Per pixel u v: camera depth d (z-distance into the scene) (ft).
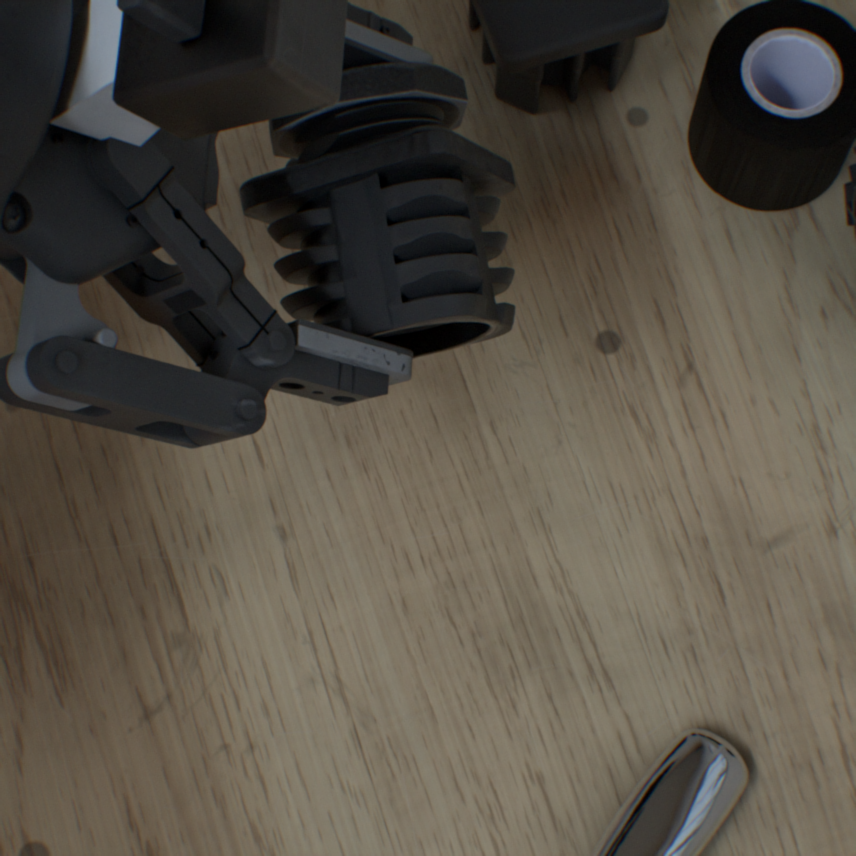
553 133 2.071
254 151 2.073
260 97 1.139
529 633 1.896
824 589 1.903
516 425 1.966
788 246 2.023
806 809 1.834
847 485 1.937
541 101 2.084
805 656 1.882
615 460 1.951
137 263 1.423
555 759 1.856
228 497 1.948
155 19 1.102
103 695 1.886
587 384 1.978
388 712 1.874
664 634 1.893
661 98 2.082
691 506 1.934
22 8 1.202
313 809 1.845
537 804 1.842
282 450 1.963
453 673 1.885
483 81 2.094
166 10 1.098
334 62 1.140
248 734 1.870
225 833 1.840
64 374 1.278
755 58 1.938
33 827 1.845
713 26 2.110
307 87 1.121
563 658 1.887
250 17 1.104
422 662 1.889
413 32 2.115
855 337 1.988
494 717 1.870
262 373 1.407
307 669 1.890
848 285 2.007
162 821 1.845
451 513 1.938
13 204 1.278
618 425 1.963
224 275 1.358
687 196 2.044
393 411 1.974
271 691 1.884
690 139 2.044
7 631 1.909
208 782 1.856
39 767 1.864
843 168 2.051
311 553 1.928
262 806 1.847
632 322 1.999
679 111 2.077
